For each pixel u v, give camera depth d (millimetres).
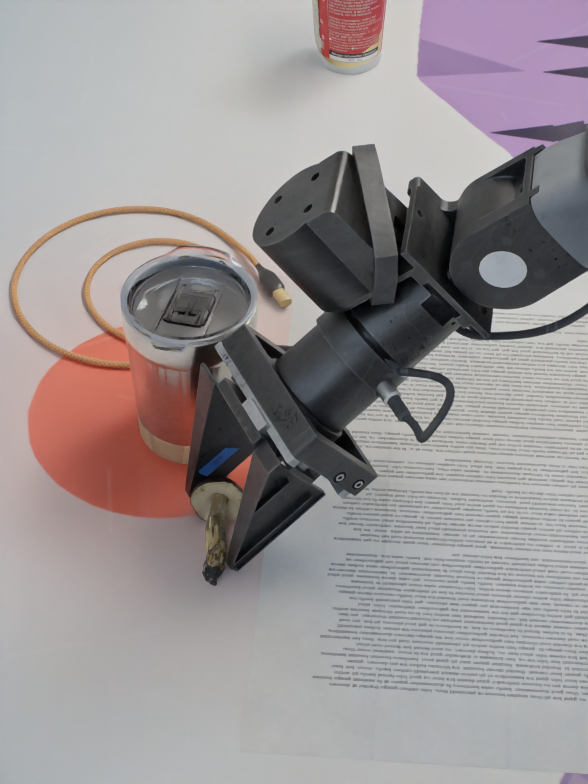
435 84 1525
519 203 1025
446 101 1509
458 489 1215
